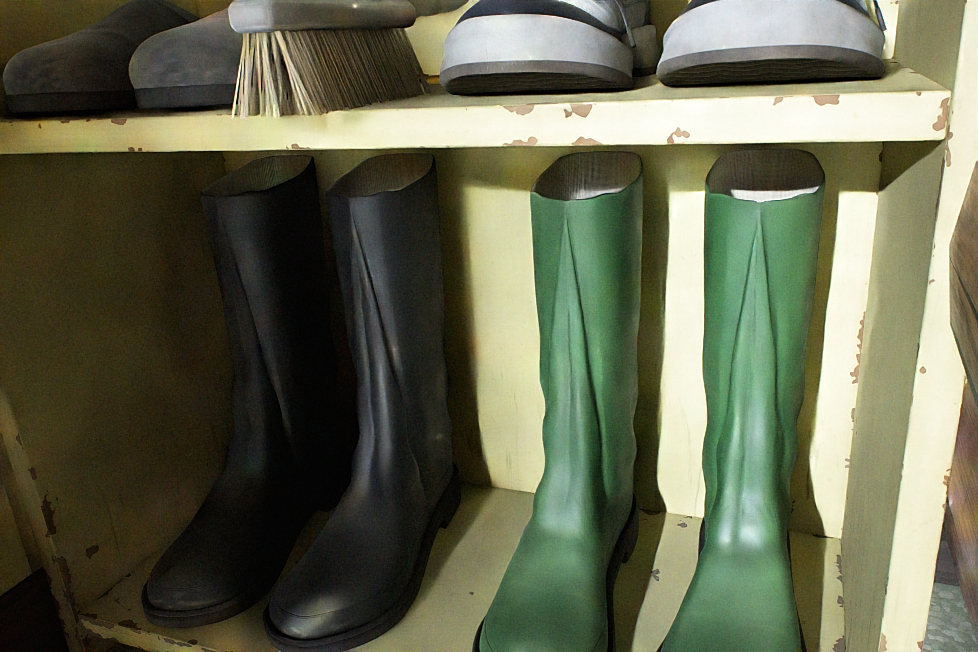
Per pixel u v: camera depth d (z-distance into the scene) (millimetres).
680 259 728
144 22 622
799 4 360
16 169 643
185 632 698
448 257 814
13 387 655
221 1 805
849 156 649
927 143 406
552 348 649
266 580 735
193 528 754
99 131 523
